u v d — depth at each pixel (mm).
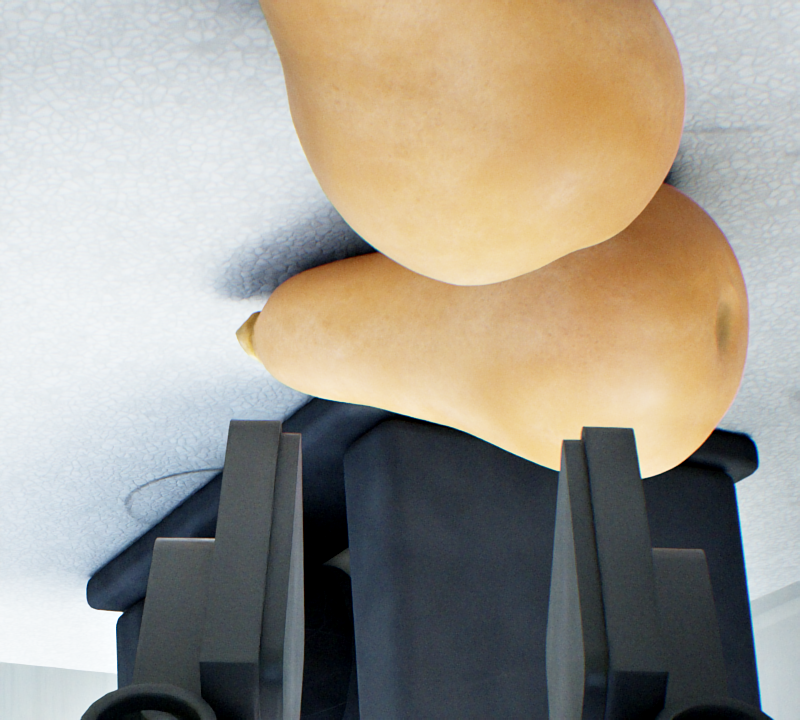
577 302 407
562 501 204
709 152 431
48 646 784
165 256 476
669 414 419
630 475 196
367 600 542
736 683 567
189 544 205
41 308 500
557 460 433
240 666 178
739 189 448
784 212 458
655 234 408
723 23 381
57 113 411
